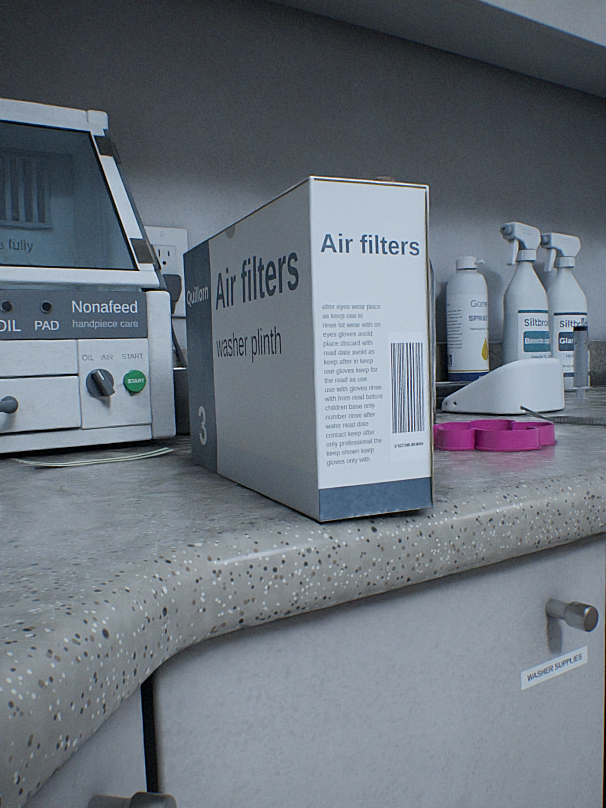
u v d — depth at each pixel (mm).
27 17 837
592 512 415
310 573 308
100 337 601
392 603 361
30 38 840
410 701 370
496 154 1277
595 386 1421
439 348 1190
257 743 321
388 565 331
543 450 528
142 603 243
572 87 1380
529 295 1141
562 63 1261
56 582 242
